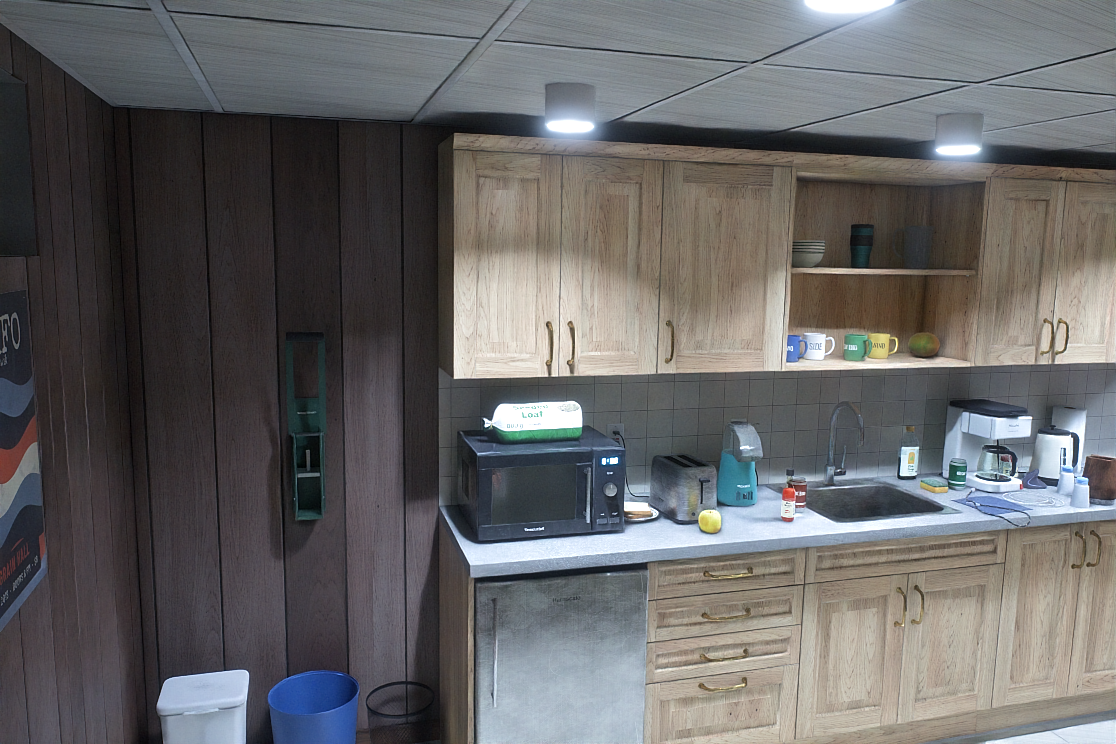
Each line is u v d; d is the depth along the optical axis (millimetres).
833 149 3381
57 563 1954
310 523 3007
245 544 2954
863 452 3616
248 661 3014
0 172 1839
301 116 2789
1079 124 2697
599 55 1874
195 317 2805
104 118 2548
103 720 2342
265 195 2813
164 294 2769
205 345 2826
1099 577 3326
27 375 1771
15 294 1710
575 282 2821
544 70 2038
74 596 2087
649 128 2944
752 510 3138
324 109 2669
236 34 1746
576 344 2852
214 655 2978
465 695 2680
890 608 3055
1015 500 3330
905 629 3087
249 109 2688
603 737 2752
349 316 2944
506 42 1762
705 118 2711
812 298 3412
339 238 2900
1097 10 1475
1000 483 3415
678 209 2887
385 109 2653
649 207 2857
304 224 2860
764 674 2942
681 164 2867
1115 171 3357
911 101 2342
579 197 2784
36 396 1837
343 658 3110
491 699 2621
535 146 2709
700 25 1615
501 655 2610
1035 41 1691
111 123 2641
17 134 1838
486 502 2701
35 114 1877
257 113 2771
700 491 2952
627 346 2911
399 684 3147
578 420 2882
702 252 2936
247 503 2936
